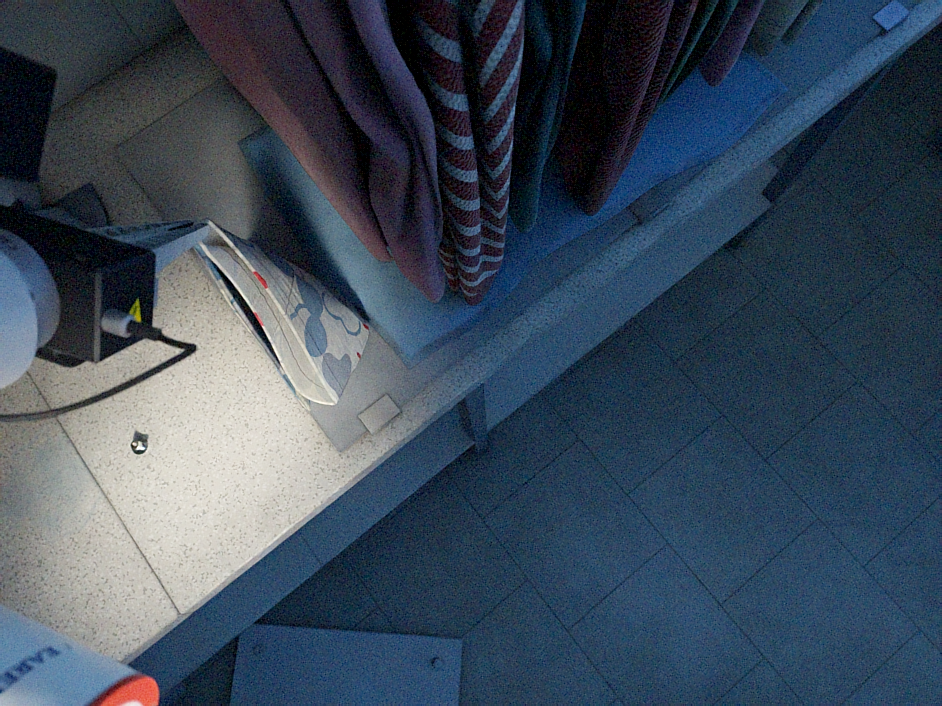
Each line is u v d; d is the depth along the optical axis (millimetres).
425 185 448
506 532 1582
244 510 729
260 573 1347
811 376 1648
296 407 755
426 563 1571
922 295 1688
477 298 734
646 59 513
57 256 315
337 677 1505
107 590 714
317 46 337
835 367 1651
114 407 763
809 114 822
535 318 771
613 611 1531
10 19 744
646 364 1670
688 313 1699
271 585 1341
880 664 1483
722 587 1535
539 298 777
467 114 413
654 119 818
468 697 1498
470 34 371
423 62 367
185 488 737
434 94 386
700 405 1640
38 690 228
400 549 1582
